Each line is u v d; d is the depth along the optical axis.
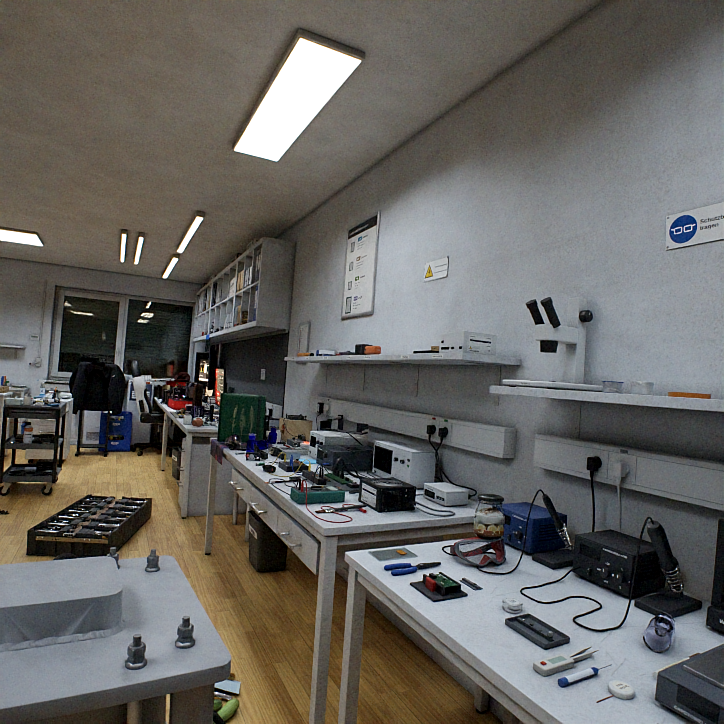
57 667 0.592
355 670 1.319
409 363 2.434
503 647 0.892
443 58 1.999
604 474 1.427
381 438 2.749
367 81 2.203
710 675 0.707
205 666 0.631
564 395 1.318
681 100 1.345
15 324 6.777
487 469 1.968
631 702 0.733
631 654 0.880
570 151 1.703
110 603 0.686
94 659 0.619
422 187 2.565
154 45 2.015
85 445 6.294
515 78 1.980
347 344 3.244
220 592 2.686
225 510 4.178
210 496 3.231
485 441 1.903
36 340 6.884
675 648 0.905
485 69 2.048
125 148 3.049
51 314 6.985
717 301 1.234
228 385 6.403
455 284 2.251
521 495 1.794
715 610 0.974
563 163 1.729
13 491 4.271
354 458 2.441
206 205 4.077
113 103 2.504
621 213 1.507
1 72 2.232
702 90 1.291
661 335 1.366
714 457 1.211
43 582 0.700
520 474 1.807
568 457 1.549
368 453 2.476
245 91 2.344
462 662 0.917
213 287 6.359
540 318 1.520
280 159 3.101
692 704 0.676
